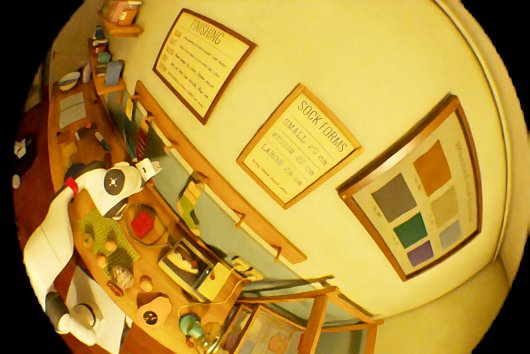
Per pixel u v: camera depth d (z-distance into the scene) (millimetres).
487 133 124
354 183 376
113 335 228
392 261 429
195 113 461
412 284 475
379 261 486
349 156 361
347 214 451
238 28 297
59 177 327
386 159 316
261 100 388
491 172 146
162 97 497
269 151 443
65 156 389
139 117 611
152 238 710
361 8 172
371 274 531
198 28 312
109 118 752
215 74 382
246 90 387
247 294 1088
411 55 186
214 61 362
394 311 624
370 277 542
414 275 417
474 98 120
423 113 242
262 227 582
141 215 669
